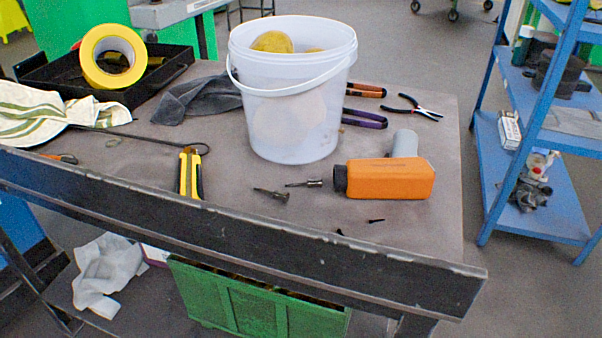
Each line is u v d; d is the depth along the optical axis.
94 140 0.665
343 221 0.501
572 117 1.229
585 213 1.595
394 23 4.000
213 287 0.806
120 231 0.547
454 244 0.466
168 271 1.121
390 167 0.517
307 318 0.751
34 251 1.199
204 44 1.104
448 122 0.715
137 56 0.704
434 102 0.783
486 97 2.551
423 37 3.618
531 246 1.449
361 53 3.214
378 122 0.685
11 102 0.640
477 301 1.254
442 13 4.433
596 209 1.614
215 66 0.942
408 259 0.351
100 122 0.704
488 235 1.415
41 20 1.413
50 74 0.853
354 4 4.689
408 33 3.713
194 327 0.972
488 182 1.575
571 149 1.099
